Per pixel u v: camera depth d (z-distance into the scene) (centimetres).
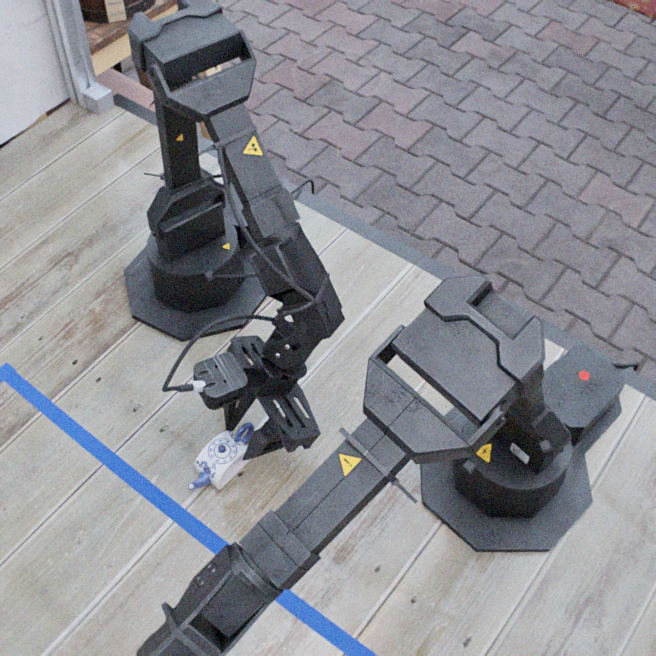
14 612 84.1
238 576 54.5
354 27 279.6
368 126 244.6
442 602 85.3
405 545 89.4
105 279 113.5
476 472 86.9
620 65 267.8
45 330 107.9
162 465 95.5
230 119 76.7
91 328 108.1
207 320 107.8
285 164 233.7
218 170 127.5
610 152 238.3
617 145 241.2
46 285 112.9
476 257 211.1
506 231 217.2
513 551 88.5
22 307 110.4
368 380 57.9
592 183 229.7
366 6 288.6
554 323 197.8
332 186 227.9
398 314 109.6
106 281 113.3
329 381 102.9
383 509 92.1
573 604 84.8
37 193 124.7
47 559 88.0
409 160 234.9
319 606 85.1
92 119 136.1
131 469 95.1
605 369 97.4
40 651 81.5
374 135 241.9
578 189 227.9
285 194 79.4
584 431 94.2
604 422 97.9
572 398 94.8
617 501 92.3
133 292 110.8
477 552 88.8
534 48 272.9
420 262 115.8
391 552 88.9
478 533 89.2
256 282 111.8
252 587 54.7
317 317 80.8
